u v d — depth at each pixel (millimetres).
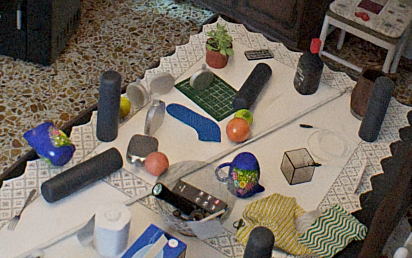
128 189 2095
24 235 1898
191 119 2391
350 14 3770
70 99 3547
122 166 2133
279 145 2368
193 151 2275
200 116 2412
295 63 2780
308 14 3969
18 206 1975
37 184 2053
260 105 2527
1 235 1886
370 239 2095
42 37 3577
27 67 3697
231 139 2315
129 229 1895
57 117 3423
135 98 2386
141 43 4047
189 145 2295
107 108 2162
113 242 1857
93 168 2056
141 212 2032
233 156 2287
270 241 1715
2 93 3499
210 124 2386
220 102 2498
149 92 2456
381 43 3753
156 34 4147
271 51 2807
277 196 2165
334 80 2730
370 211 2189
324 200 2193
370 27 3724
